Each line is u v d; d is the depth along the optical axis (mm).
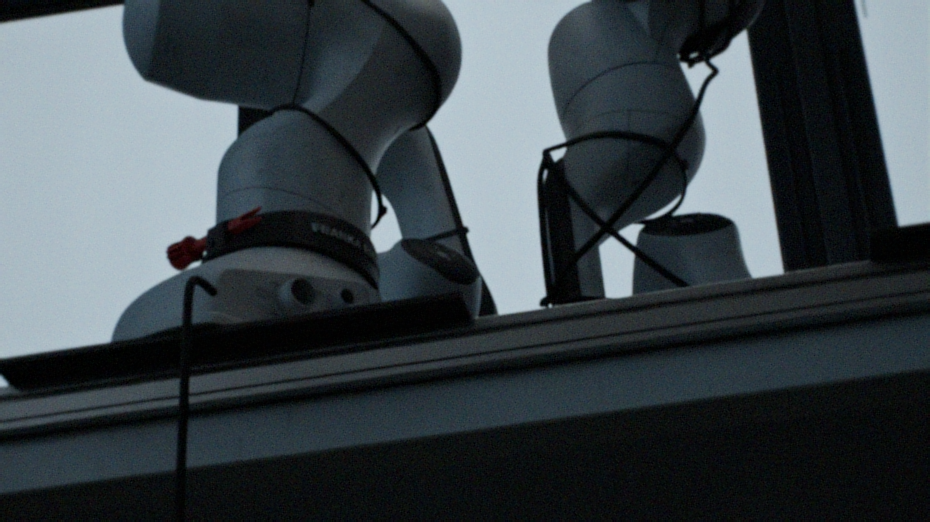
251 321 1139
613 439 1107
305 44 1395
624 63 1510
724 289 1107
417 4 1426
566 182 1444
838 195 2598
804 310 1075
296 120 1334
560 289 1397
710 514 1289
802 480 1250
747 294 1106
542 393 1096
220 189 1340
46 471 1141
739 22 1607
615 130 1474
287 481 1138
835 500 1278
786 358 1073
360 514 1269
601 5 1565
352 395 1122
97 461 1137
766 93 2767
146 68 1394
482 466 1215
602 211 1451
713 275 1385
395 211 1734
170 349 1154
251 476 1130
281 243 1264
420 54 1408
